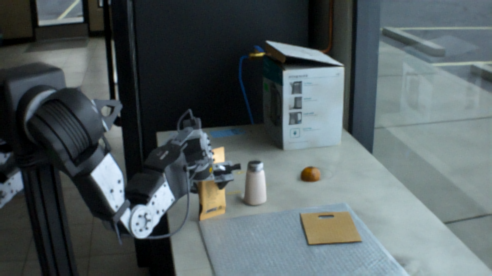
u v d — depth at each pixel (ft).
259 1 6.572
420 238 3.889
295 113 5.463
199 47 6.616
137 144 6.872
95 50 24.024
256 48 6.385
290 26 6.754
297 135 5.551
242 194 4.669
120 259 8.277
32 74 2.907
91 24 27.233
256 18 6.636
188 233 4.059
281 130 5.549
